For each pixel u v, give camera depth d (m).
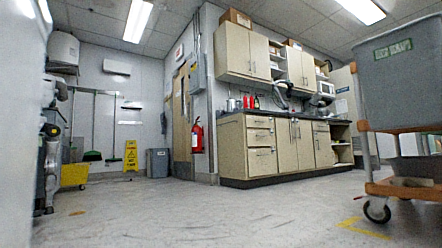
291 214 1.271
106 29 3.435
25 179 0.458
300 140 2.724
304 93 3.664
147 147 4.169
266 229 1.044
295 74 3.317
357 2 2.938
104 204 1.761
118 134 3.896
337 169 3.304
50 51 3.136
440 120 0.735
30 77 0.461
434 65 0.746
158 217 1.325
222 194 1.976
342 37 3.990
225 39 2.579
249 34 2.816
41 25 0.524
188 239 0.961
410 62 0.798
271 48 3.152
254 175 2.180
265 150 2.324
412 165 1.130
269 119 2.416
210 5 2.920
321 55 4.569
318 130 3.006
